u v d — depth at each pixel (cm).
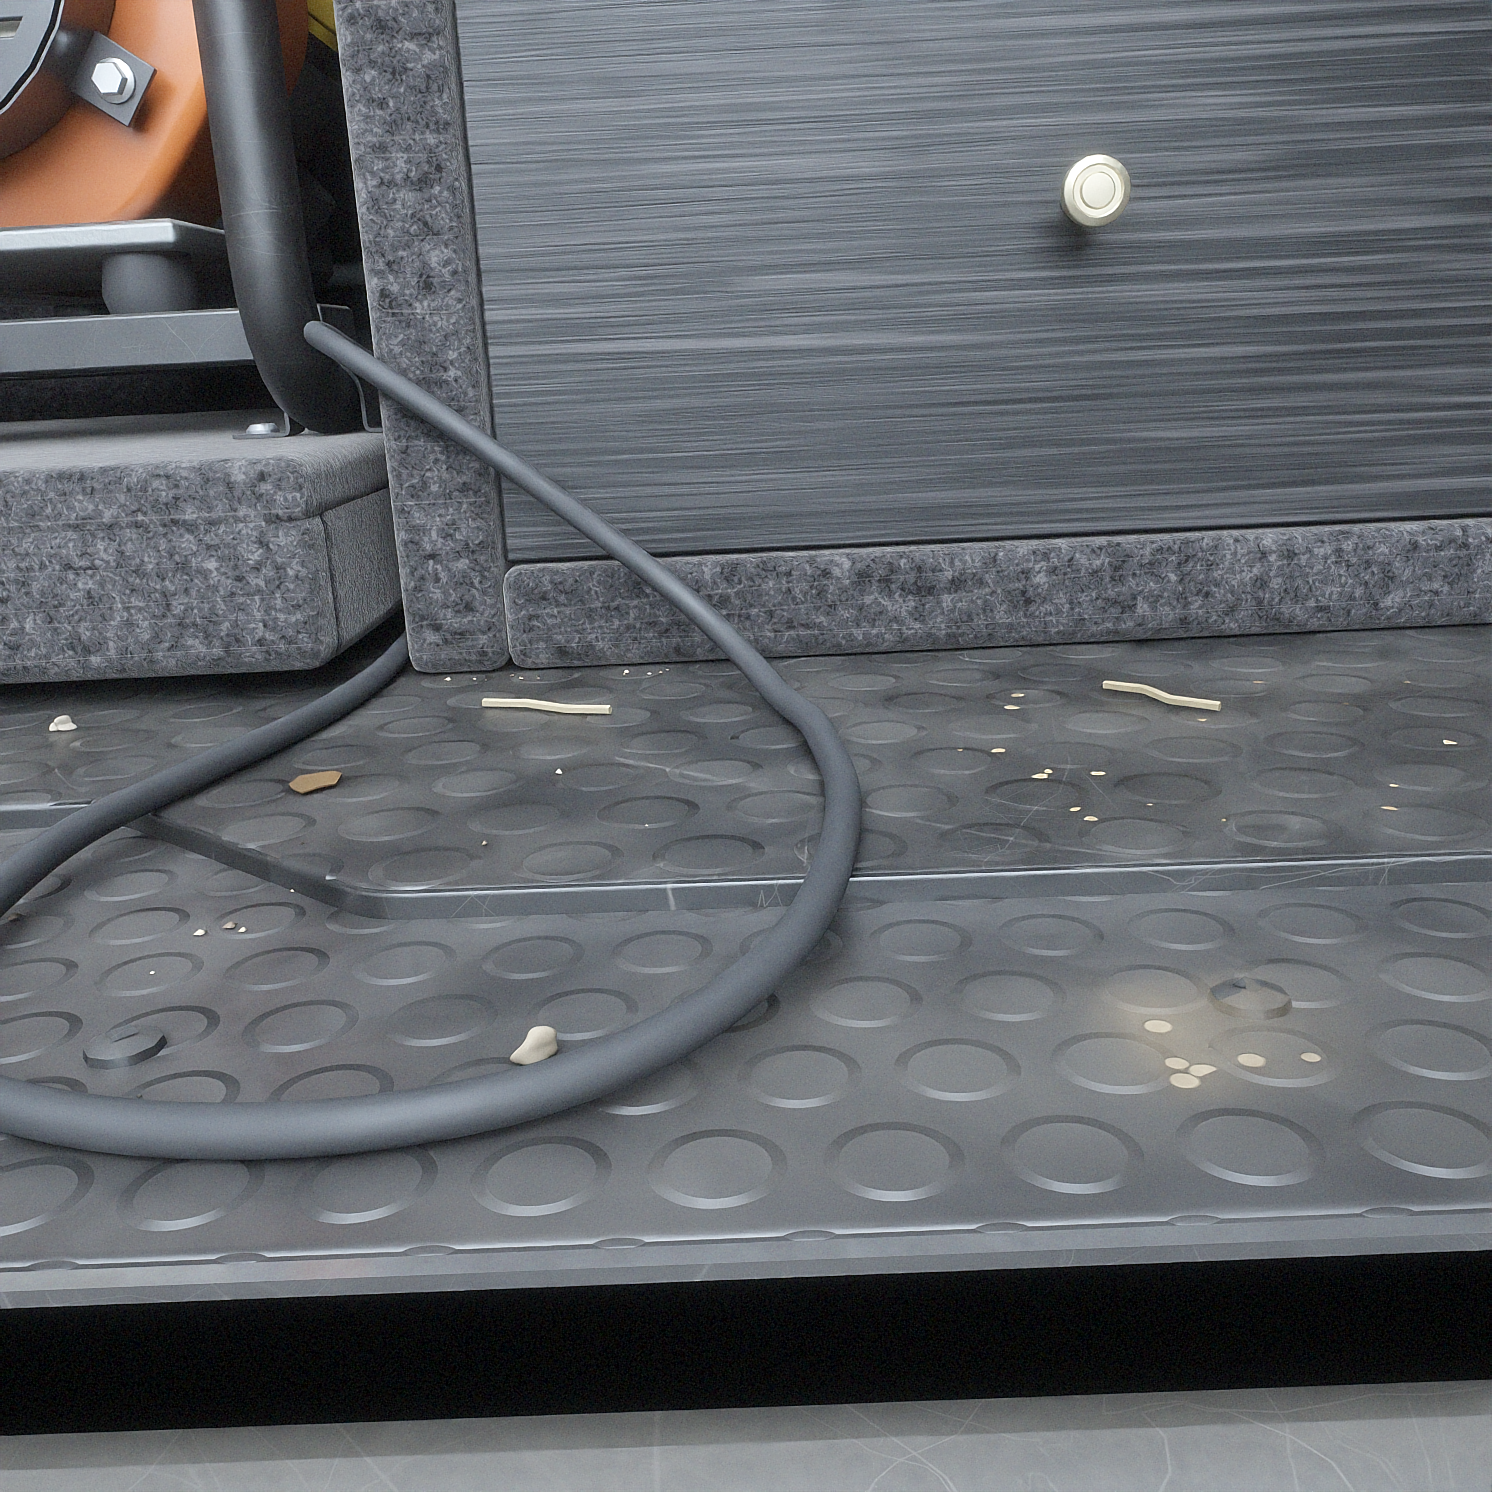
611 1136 18.2
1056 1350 14.1
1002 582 41.8
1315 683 36.7
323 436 48.5
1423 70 38.4
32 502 38.8
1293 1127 17.6
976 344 40.4
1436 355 40.4
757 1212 16.4
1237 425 41.0
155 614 39.7
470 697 39.9
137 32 48.4
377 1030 21.4
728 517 41.7
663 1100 19.0
